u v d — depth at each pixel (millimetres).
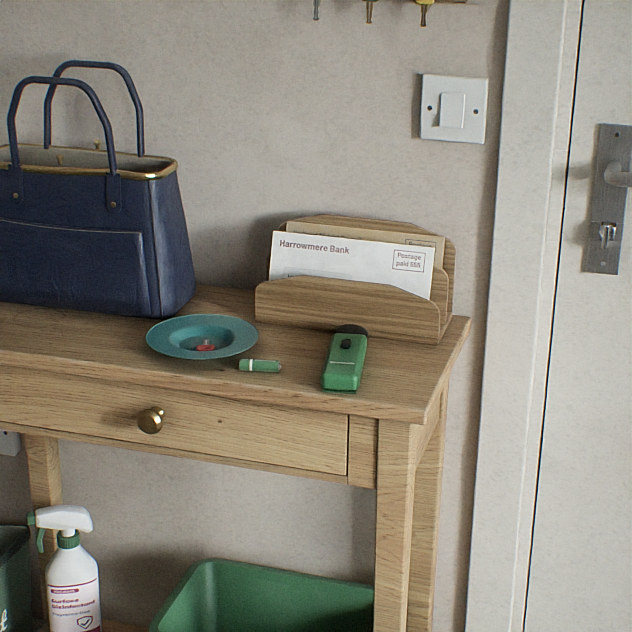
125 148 1724
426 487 1698
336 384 1415
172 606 1763
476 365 1695
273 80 1622
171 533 1964
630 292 1594
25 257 1630
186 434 1521
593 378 1655
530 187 1561
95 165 1666
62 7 1669
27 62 1717
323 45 1583
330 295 1568
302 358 1510
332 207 1666
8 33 1708
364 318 1567
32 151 1681
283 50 1602
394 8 1539
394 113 1591
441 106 1554
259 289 1595
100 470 1956
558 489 1735
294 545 1903
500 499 1747
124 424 1543
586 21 1481
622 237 1563
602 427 1679
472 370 1700
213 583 1876
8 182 1606
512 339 1648
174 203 1612
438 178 1607
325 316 1582
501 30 1512
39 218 1610
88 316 1628
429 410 1395
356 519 1851
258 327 1600
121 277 1604
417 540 1736
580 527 1748
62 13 1673
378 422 1433
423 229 1598
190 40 1634
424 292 1562
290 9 1579
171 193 1602
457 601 1855
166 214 1587
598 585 1776
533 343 1641
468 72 1543
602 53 1490
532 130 1532
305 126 1634
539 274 1602
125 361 1496
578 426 1688
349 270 1586
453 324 1618
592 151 1538
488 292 1634
